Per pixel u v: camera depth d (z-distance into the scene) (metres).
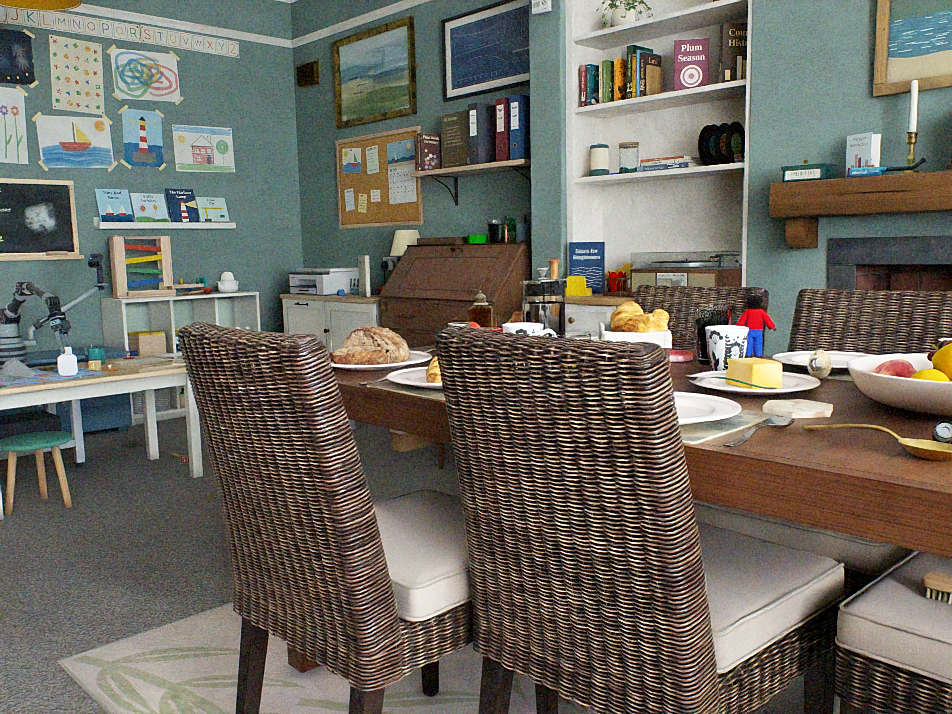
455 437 1.341
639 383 1.007
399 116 5.162
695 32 3.683
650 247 3.973
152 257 5.146
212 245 5.675
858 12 2.911
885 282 3.215
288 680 2.013
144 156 5.307
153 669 2.079
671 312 2.358
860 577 1.522
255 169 5.849
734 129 3.436
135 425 5.040
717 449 1.108
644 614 1.116
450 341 1.253
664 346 1.618
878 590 1.281
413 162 5.135
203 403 1.454
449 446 4.346
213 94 5.591
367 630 1.284
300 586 1.385
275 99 5.911
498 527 1.296
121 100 5.182
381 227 5.454
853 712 1.250
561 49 3.870
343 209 5.716
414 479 3.743
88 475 3.926
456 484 3.651
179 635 2.261
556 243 4.011
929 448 1.014
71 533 3.117
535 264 4.123
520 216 4.561
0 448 3.299
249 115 5.784
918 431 1.185
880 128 2.900
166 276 5.216
